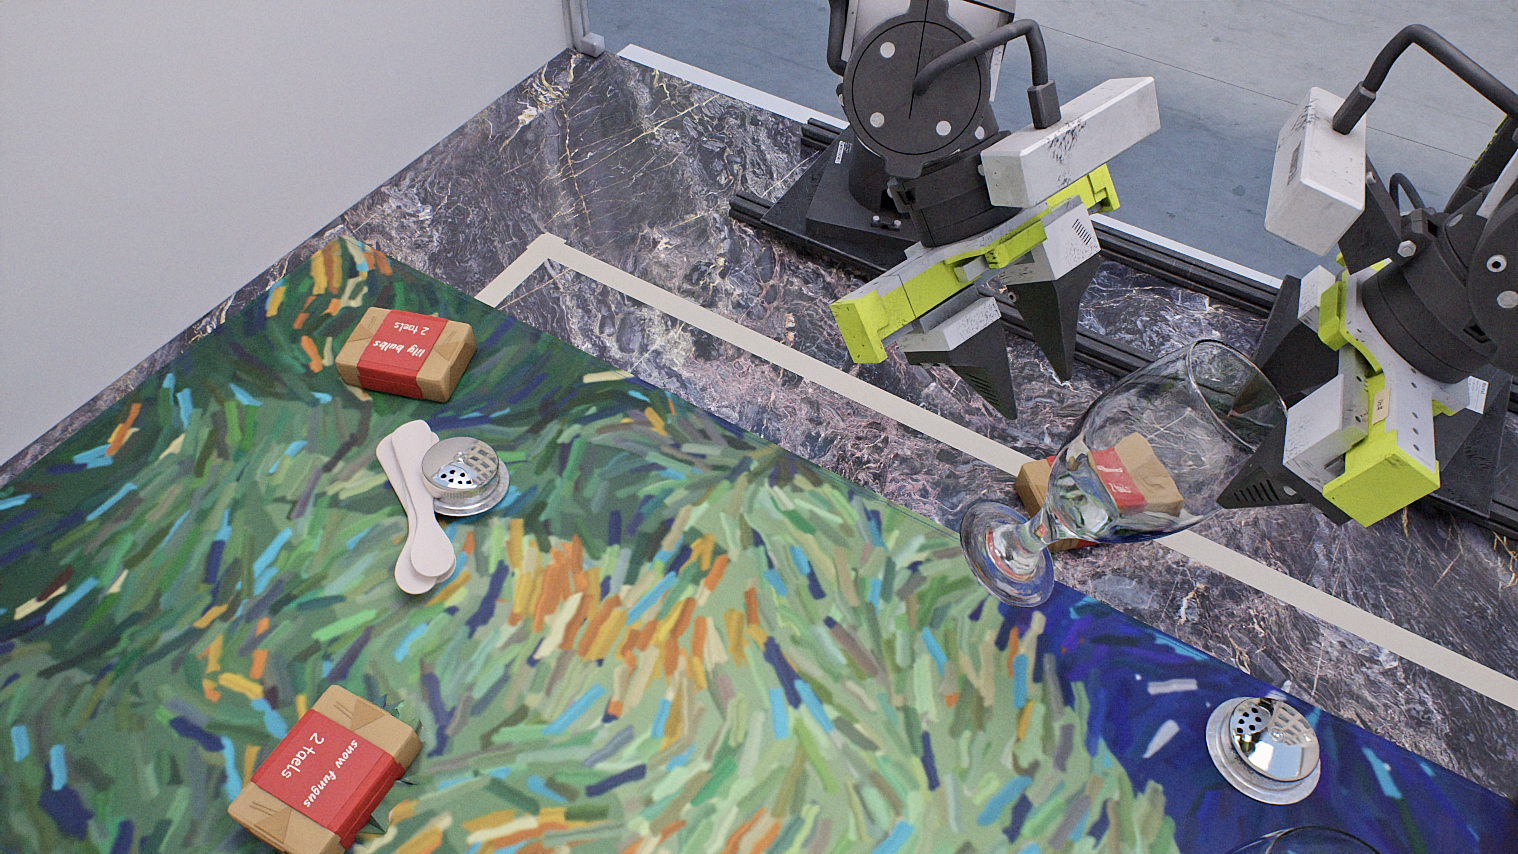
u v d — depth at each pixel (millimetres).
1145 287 919
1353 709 668
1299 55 2862
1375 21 2990
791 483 771
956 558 733
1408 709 668
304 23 835
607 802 618
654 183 996
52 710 646
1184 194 2454
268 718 646
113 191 753
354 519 742
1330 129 407
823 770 633
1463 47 2910
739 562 727
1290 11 3015
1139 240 928
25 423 768
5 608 690
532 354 849
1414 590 726
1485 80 362
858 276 919
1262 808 624
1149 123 460
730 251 936
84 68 698
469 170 1003
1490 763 646
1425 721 663
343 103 904
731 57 2787
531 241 939
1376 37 2933
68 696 652
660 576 718
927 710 660
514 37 1062
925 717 657
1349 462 395
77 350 781
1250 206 2431
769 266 925
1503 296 334
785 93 2684
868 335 488
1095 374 850
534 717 651
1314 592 722
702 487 767
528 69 1103
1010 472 783
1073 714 660
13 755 627
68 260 745
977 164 491
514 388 825
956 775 633
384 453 774
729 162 1020
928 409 822
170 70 752
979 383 539
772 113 1075
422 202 970
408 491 738
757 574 721
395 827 602
